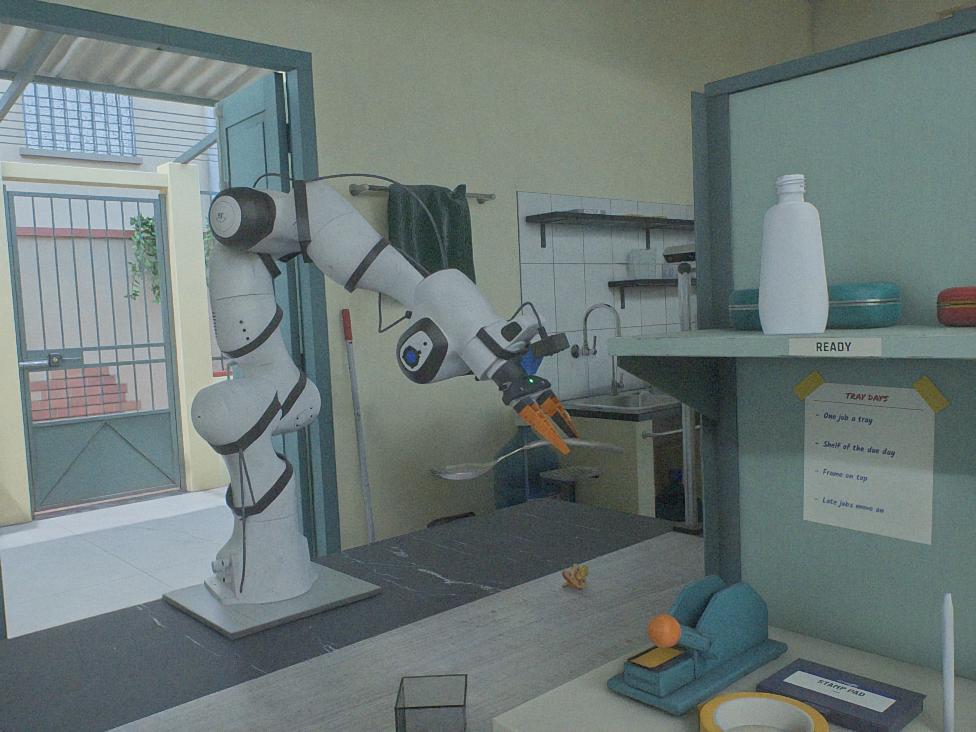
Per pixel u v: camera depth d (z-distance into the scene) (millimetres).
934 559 806
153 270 7892
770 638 906
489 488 3439
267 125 2942
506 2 3444
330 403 2930
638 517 1958
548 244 3629
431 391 3227
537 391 1254
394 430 3115
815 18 5134
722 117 933
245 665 1217
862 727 696
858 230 834
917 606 822
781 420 913
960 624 793
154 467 6286
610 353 835
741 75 911
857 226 835
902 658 837
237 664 1222
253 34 2709
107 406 7638
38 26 2323
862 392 844
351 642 1285
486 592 1485
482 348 1220
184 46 2560
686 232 4301
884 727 683
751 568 956
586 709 766
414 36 3137
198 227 6356
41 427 5765
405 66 3112
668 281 3915
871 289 753
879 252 821
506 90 3455
